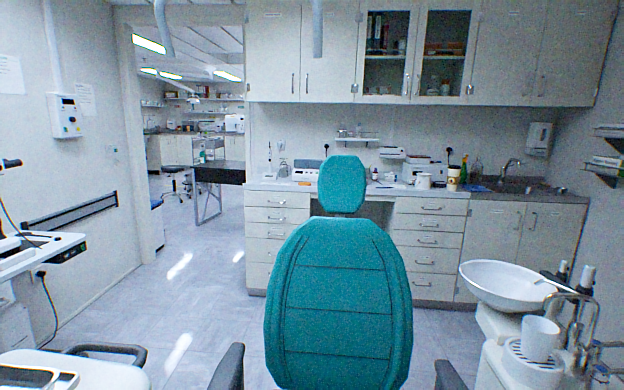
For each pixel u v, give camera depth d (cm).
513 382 69.2
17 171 169.2
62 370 43.0
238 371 85.8
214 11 229.6
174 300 232.5
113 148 242.5
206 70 545.1
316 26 57.4
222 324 206.9
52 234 163.1
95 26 220.2
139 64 515.1
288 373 103.3
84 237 161.8
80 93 209.0
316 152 248.1
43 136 183.7
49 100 184.0
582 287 92.5
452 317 219.0
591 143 195.7
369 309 102.9
